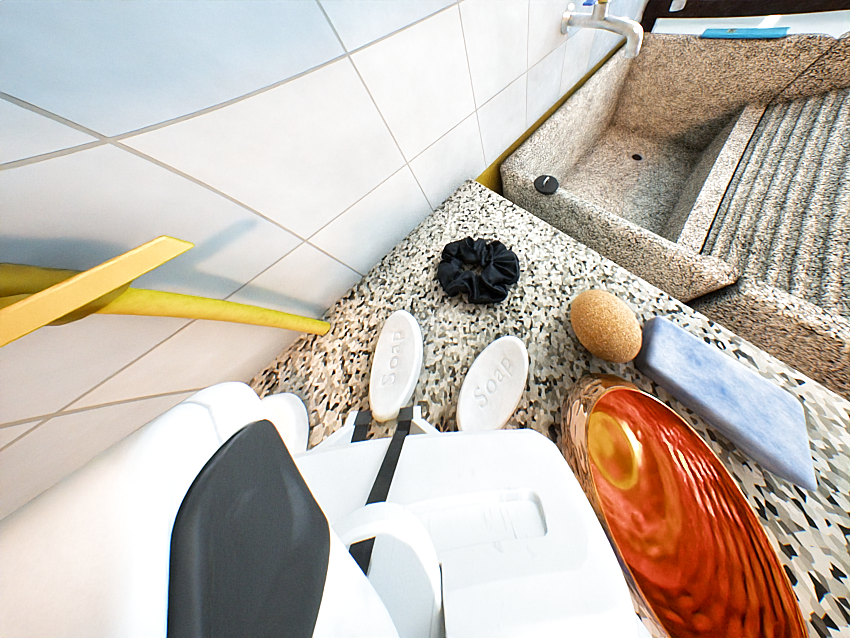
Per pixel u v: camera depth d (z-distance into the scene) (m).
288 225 0.255
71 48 0.146
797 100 0.708
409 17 0.253
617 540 0.203
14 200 0.158
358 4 0.216
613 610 0.094
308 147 0.235
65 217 0.168
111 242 0.183
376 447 0.131
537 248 0.364
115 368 0.221
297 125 0.221
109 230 0.180
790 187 0.525
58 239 0.171
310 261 0.294
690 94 0.842
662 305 0.299
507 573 0.094
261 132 0.205
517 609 0.088
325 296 0.336
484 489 0.117
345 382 0.294
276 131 0.212
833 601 0.205
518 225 0.394
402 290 0.352
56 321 0.164
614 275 0.326
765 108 0.766
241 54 0.180
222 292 0.242
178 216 0.196
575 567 0.099
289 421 0.263
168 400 0.260
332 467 0.121
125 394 0.235
